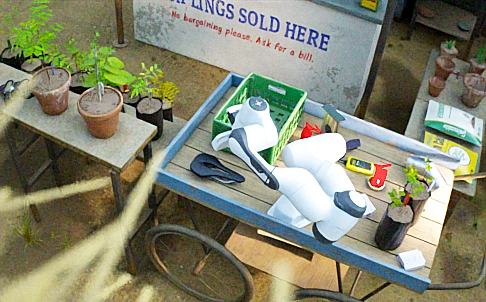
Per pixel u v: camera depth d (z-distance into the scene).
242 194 2.242
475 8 4.743
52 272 0.168
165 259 2.860
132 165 3.315
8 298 0.155
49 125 2.268
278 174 1.723
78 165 3.282
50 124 2.273
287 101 2.640
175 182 2.193
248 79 2.548
